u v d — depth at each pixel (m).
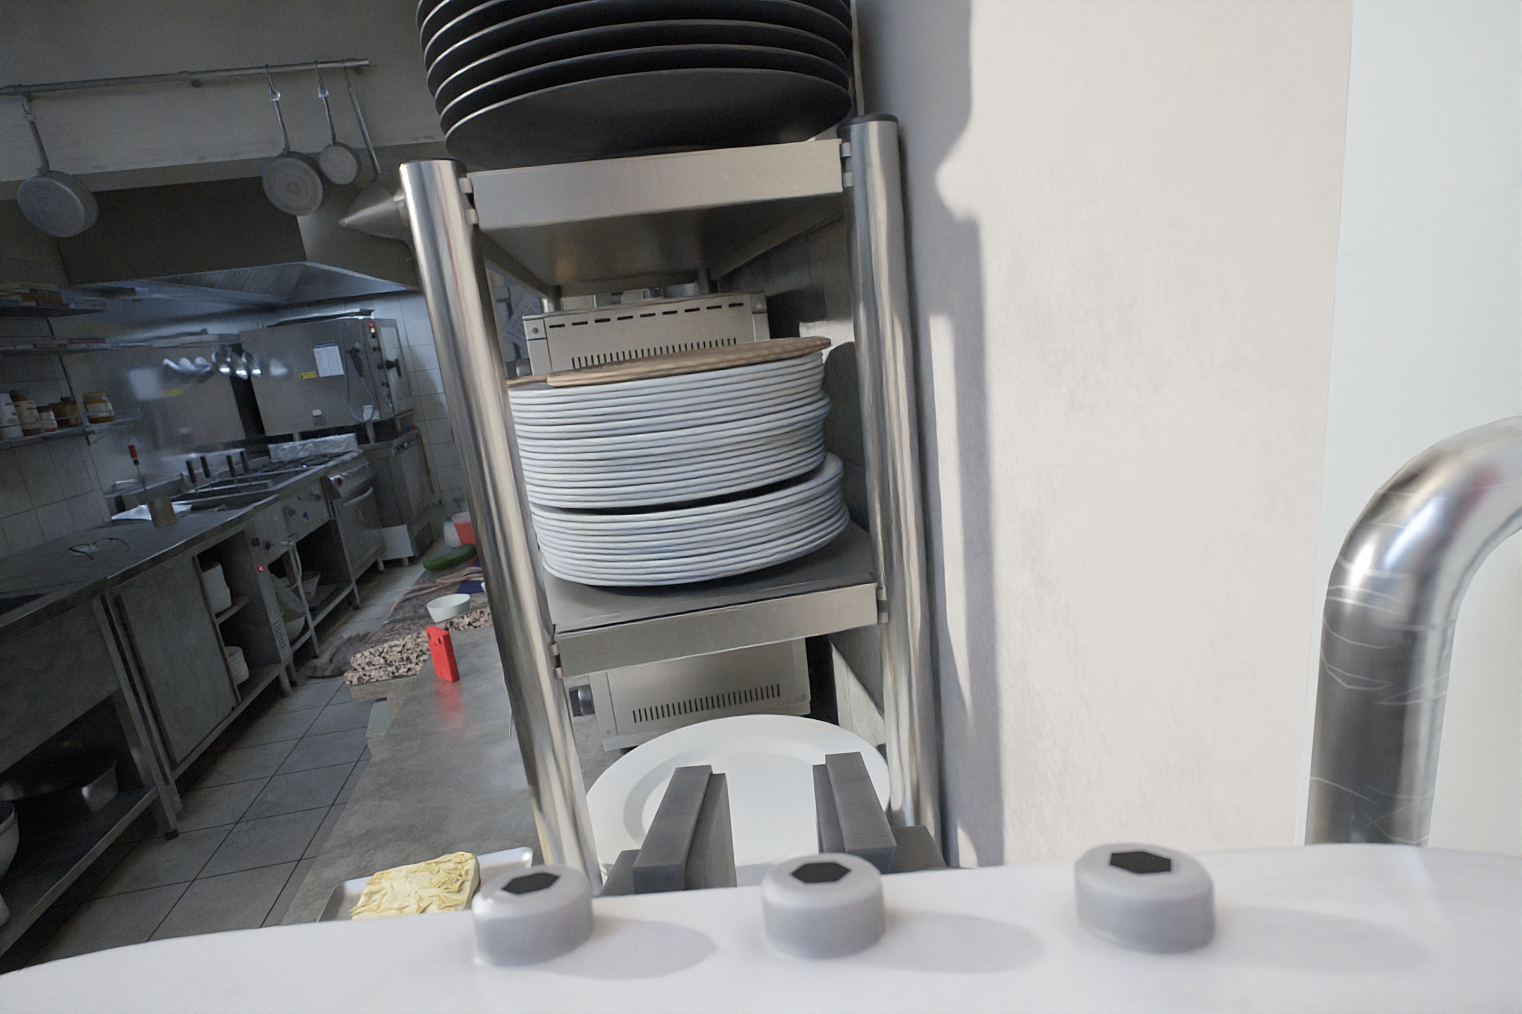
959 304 0.501
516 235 0.721
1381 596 0.071
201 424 4.706
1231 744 0.317
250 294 5.399
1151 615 0.356
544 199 0.510
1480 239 0.090
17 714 2.073
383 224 1.956
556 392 0.611
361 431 6.384
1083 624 0.415
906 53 0.519
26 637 2.143
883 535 0.598
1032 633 0.473
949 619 0.604
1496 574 0.094
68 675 2.275
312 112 1.946
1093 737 0.422
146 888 2.388
